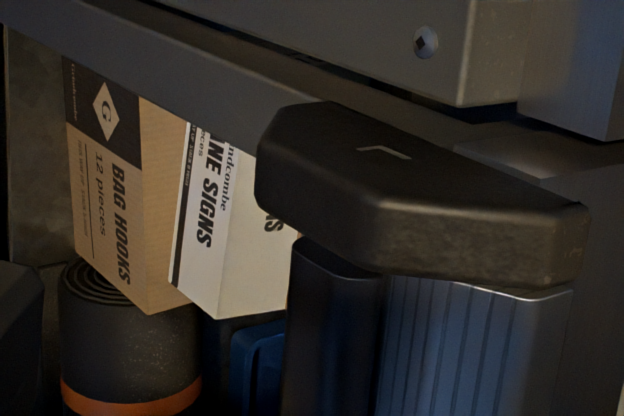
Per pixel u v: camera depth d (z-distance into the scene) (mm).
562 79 333
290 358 345
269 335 1192
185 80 486
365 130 352
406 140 344
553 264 291
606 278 351
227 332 1204
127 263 926
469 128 375
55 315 1037
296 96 410
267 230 845
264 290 868
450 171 314
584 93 326
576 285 341
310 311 330
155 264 898
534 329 297
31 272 109
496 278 293
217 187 829
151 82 516
